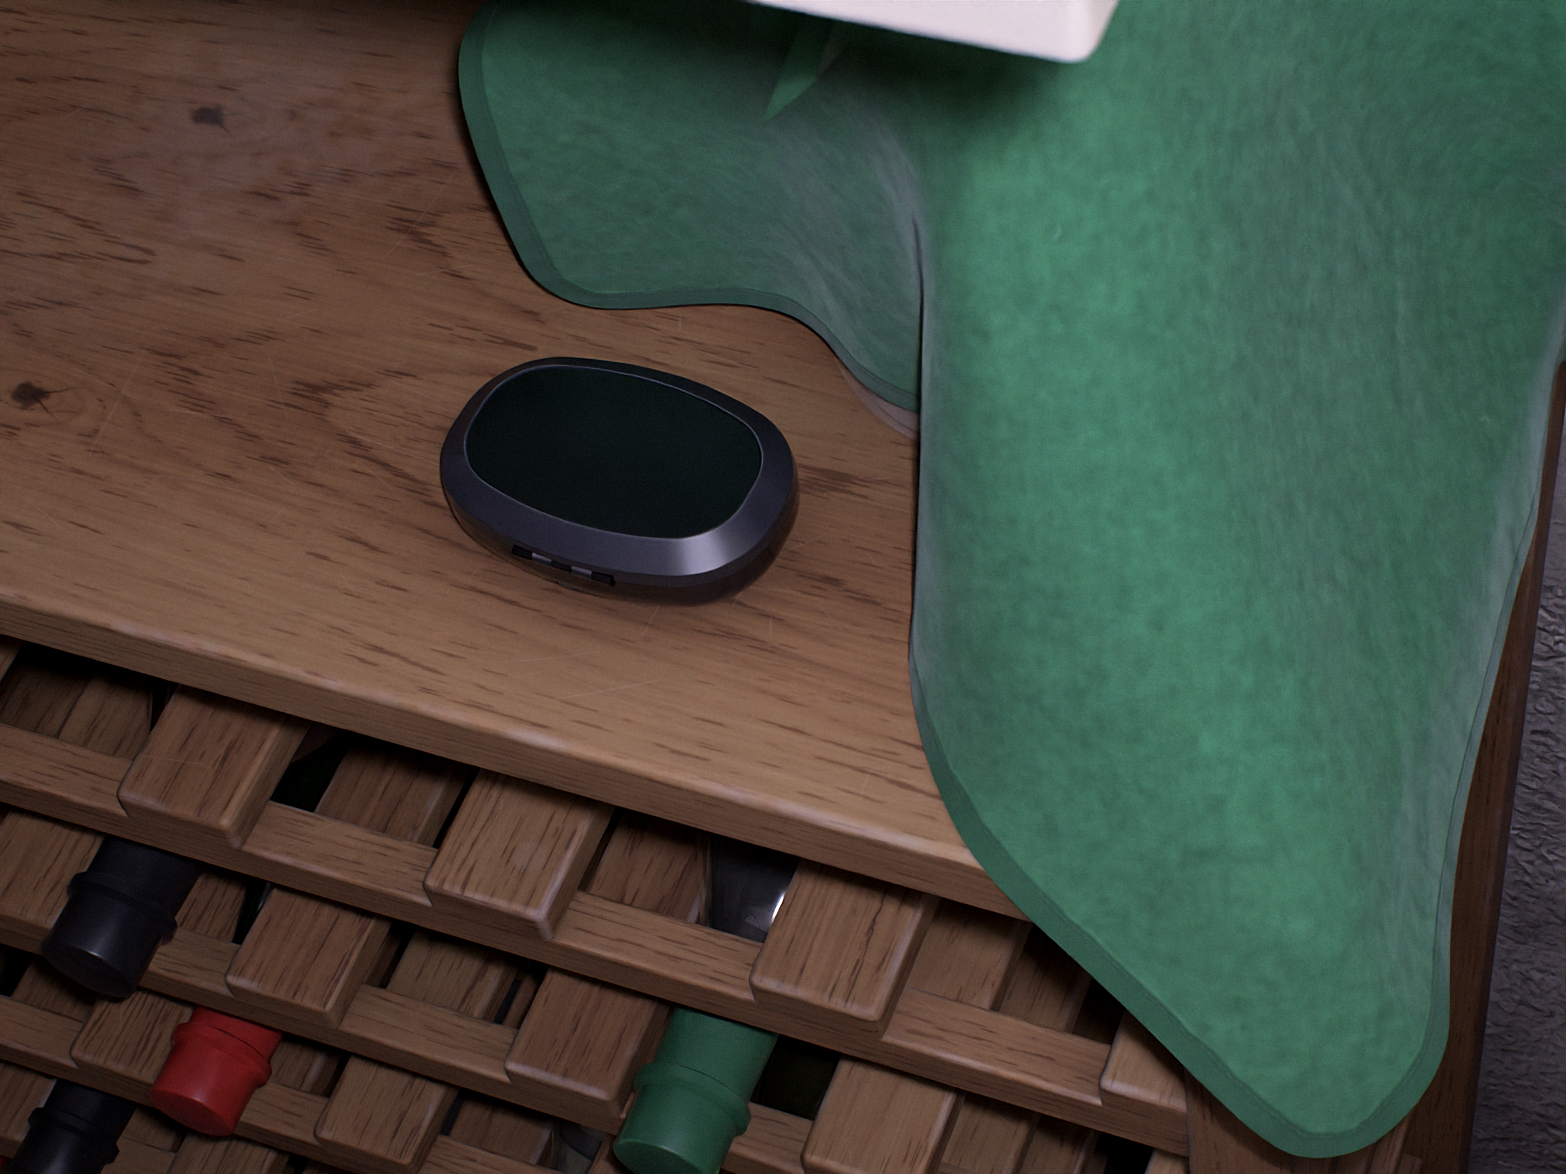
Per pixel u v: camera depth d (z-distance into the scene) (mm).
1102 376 621
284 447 758
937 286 628
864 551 718
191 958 995
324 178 808
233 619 730
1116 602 630
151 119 828
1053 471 625
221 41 842
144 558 743
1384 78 670
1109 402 622
